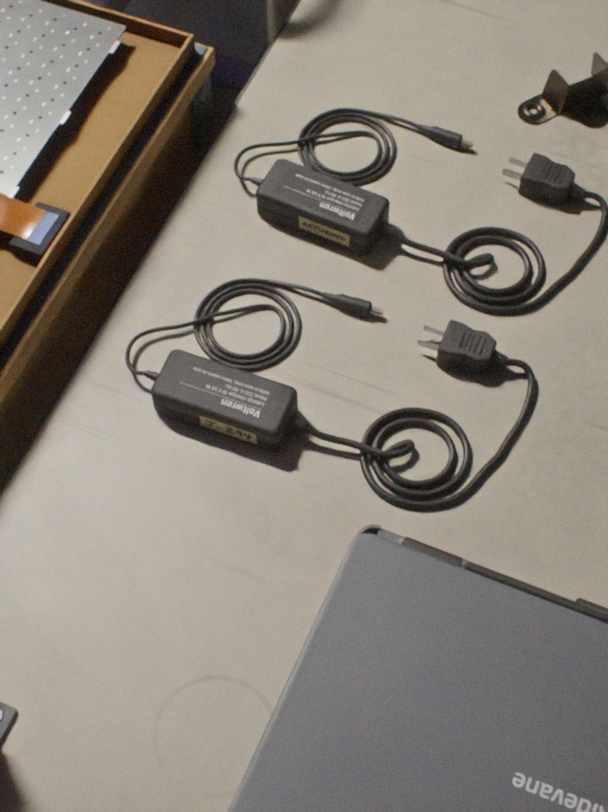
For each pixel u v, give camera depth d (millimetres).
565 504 887
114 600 855
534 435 913
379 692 792
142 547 873
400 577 828
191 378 904
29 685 827
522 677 796
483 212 1007
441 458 904
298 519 883
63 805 790
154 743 809
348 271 980
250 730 813
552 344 949
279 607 852
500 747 775
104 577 863
